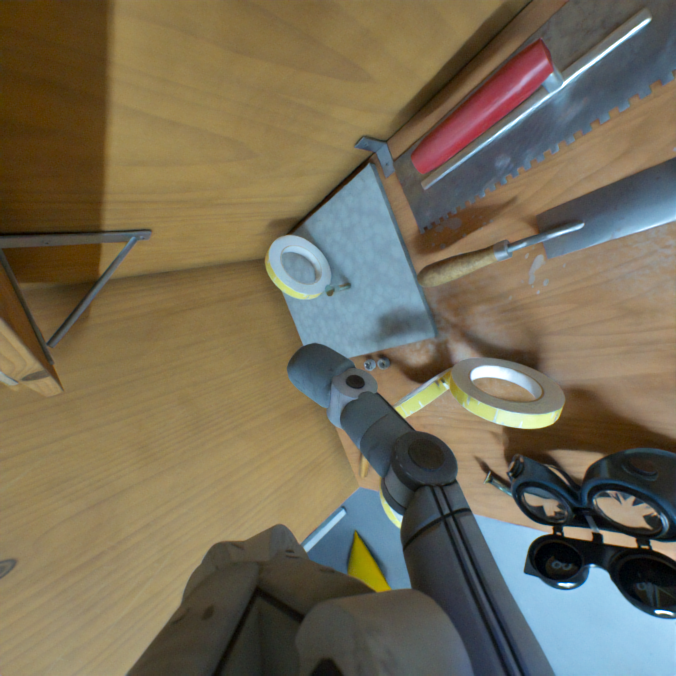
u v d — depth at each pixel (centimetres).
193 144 30.6
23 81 20.5
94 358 50.9
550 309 35.5
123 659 46.1
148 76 22.8
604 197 29.5
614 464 30.9
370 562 223.7
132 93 23.6
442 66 33.2
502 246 32.1
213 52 22.8
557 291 34.5
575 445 38.1
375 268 49.9
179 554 52.6
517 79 24.8
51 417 46.3
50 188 29.7
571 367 35.8
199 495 56.3
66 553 44.6
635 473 29.2
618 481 29.5
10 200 29.5
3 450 42.8
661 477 29.2
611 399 34.1
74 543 45.2
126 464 50.6
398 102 36.1
